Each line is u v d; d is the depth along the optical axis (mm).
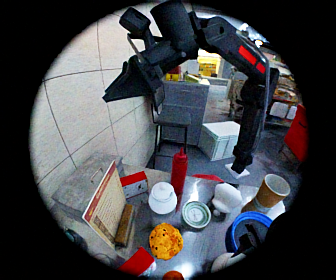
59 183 428
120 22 178
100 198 242
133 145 1065
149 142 1488
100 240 317
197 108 1665
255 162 1771
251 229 208
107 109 665
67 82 403
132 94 192
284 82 5078
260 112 382
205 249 315
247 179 1488
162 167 1624
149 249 312
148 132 1395
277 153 1983
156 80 177
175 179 433
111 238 286
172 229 345
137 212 405
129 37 200
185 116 1352
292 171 1594
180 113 1427
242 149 483
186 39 201
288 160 1701
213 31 200
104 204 259
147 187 467
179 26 187
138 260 234
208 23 195
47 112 351
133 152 1087
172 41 205
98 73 546
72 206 334
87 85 499
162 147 2008
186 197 464
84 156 551
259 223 368
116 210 326
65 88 401
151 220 385
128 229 344
